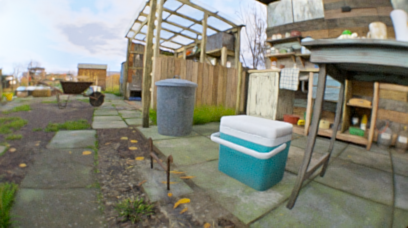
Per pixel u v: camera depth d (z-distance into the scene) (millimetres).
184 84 1704
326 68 530
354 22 1656
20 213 340
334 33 1984
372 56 352
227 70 3720
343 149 1410
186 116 1801
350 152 1295
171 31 4750
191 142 1612
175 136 1781
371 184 667
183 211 637
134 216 570
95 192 669
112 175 861
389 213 351
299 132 2128
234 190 818
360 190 647
